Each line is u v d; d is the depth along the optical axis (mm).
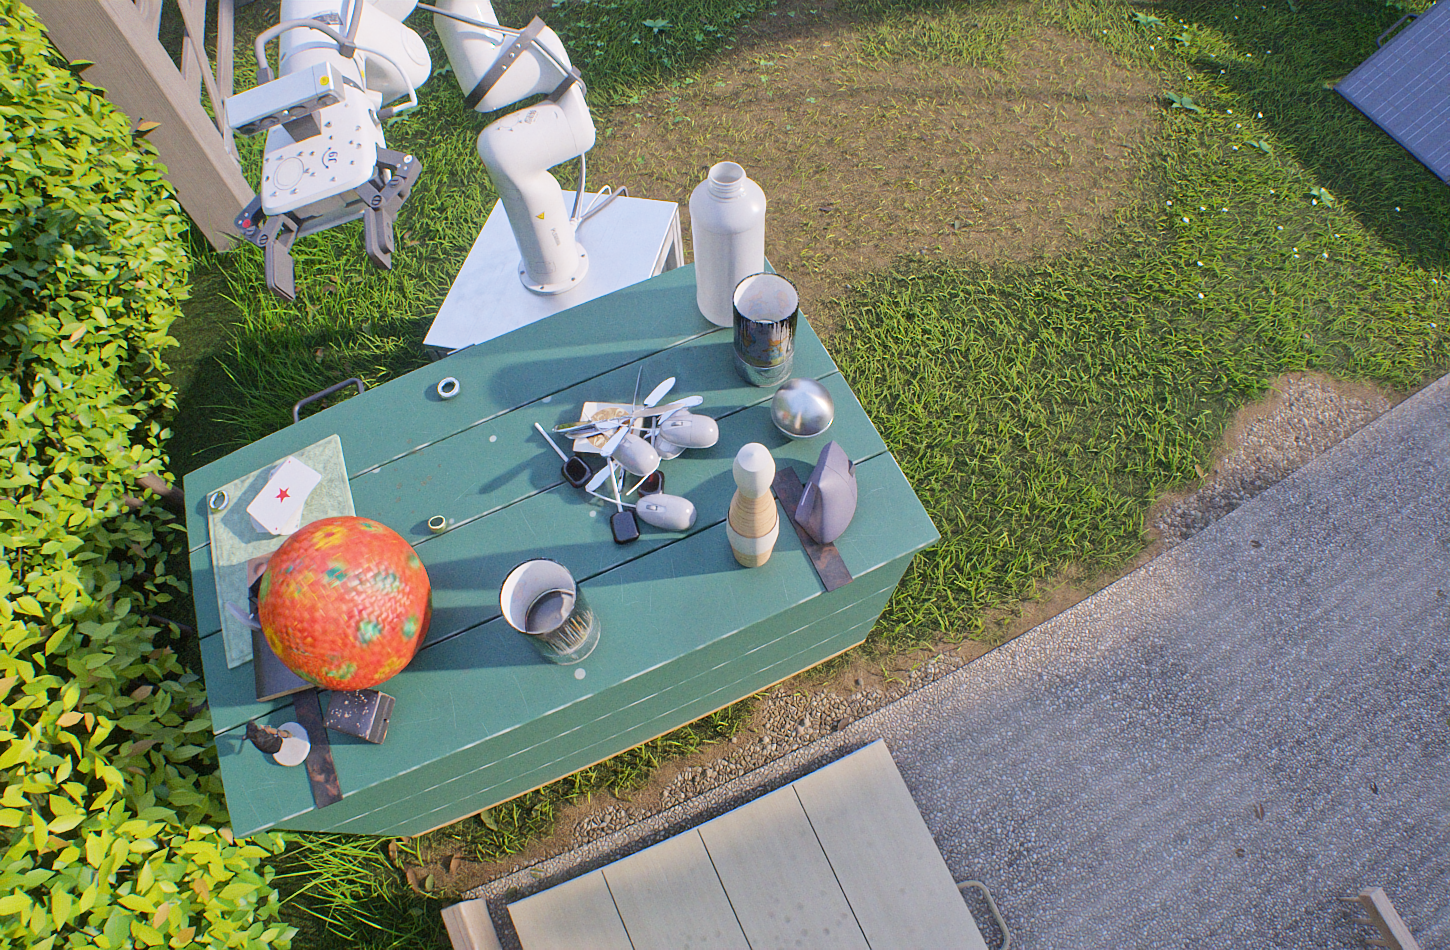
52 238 978
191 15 1787
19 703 743
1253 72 2082
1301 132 1975
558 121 986
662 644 776
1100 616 1334
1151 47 2101
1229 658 1284
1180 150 1912
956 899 1112
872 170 1858
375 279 1754
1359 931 1051
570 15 2235
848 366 1576
